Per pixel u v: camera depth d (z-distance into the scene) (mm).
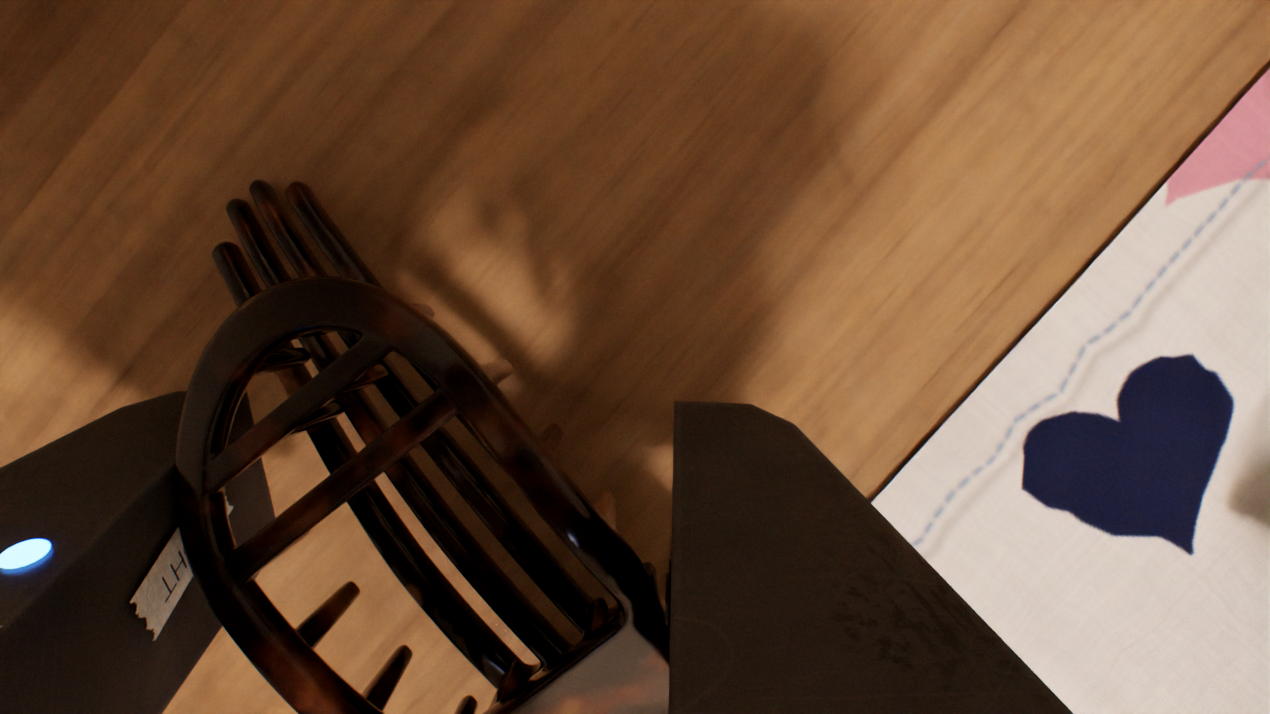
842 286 130
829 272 130
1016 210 129
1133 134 128
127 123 129
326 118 128
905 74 127
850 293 130
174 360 132
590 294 131
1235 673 135
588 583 135
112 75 128
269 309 97
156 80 128
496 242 130
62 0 127
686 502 88
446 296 131
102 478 92
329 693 92
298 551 135
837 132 128
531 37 127
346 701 93
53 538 82
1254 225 128
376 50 127
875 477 133
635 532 135
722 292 131
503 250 130
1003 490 132
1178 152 128
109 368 132
